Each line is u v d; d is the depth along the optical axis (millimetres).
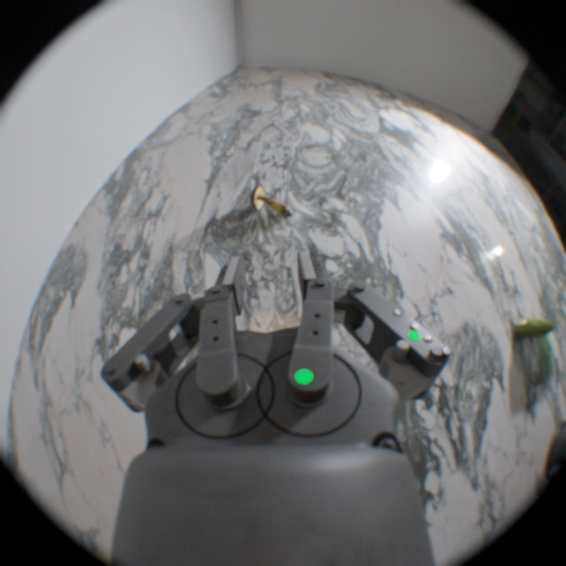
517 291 289
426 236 325
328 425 53
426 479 172
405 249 311
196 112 500
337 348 78
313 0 428
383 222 331
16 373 185
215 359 65
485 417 200
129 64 274
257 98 541
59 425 171
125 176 374
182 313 100
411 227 331
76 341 228
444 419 205
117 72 259
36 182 203
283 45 648
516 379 219
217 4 380
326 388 57
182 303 103
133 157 405
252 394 63
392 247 311
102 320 245
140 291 267
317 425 53
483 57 390
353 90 631
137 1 159
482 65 427
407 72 630
